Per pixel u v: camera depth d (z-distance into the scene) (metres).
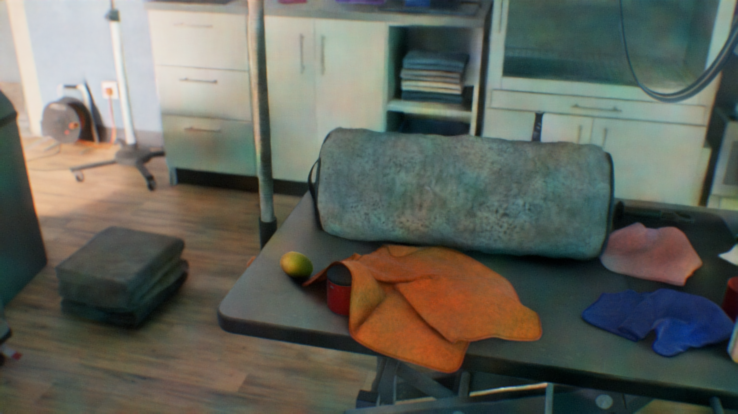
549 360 0.909
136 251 2.338
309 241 1.207
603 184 1.051
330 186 1.111
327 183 1.112
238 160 3.138
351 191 1.105
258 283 1.077
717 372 0.888
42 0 3.561
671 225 1.276
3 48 3.929
